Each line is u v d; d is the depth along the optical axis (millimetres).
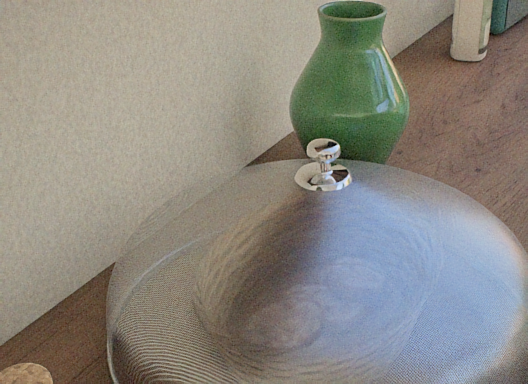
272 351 521
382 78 857
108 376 639
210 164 904
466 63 1258
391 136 874
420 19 1374
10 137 638
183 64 815
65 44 666
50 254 710
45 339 681
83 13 675
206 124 877
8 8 606
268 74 969
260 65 947
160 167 822
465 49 1252
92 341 677
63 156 695
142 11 740
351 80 848
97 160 735
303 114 874
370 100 850
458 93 1149
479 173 931
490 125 1049
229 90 901
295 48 1012
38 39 639
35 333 688
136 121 771
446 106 1108
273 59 971
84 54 688
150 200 821
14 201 658
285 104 1024
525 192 889
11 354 665
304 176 608
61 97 676
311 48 1050
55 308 719
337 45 850
